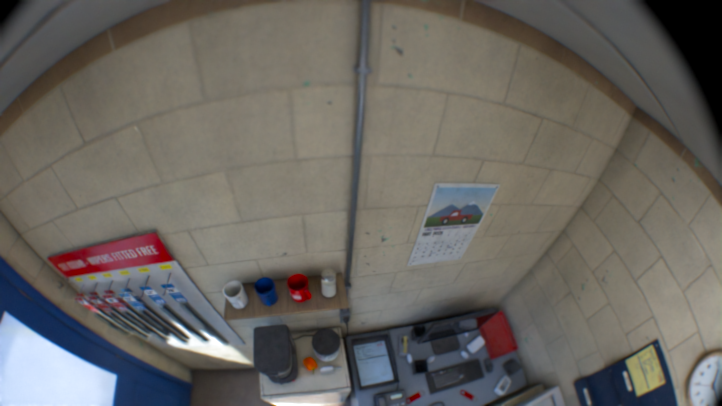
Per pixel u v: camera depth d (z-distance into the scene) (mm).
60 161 413
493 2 255
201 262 899
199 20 296
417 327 1610
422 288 1330
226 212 732
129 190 580
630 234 611
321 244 920
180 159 554
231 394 2017
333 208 788
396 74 462
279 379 1203
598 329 825
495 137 610
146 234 707
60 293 775
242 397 2007
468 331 1514
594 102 442
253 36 356
